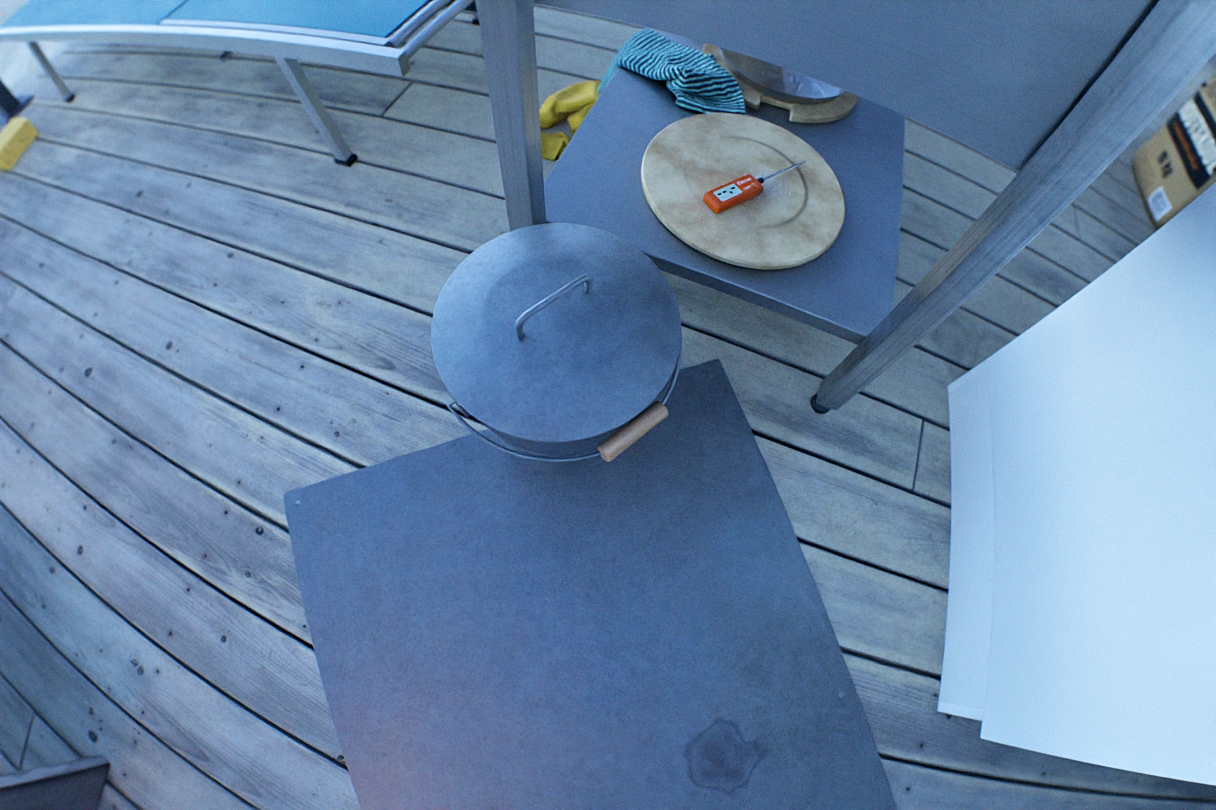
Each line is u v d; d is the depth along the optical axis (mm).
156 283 922
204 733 640
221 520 764
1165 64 216
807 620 755
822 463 848
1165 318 433
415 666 708
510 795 649
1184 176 1013
